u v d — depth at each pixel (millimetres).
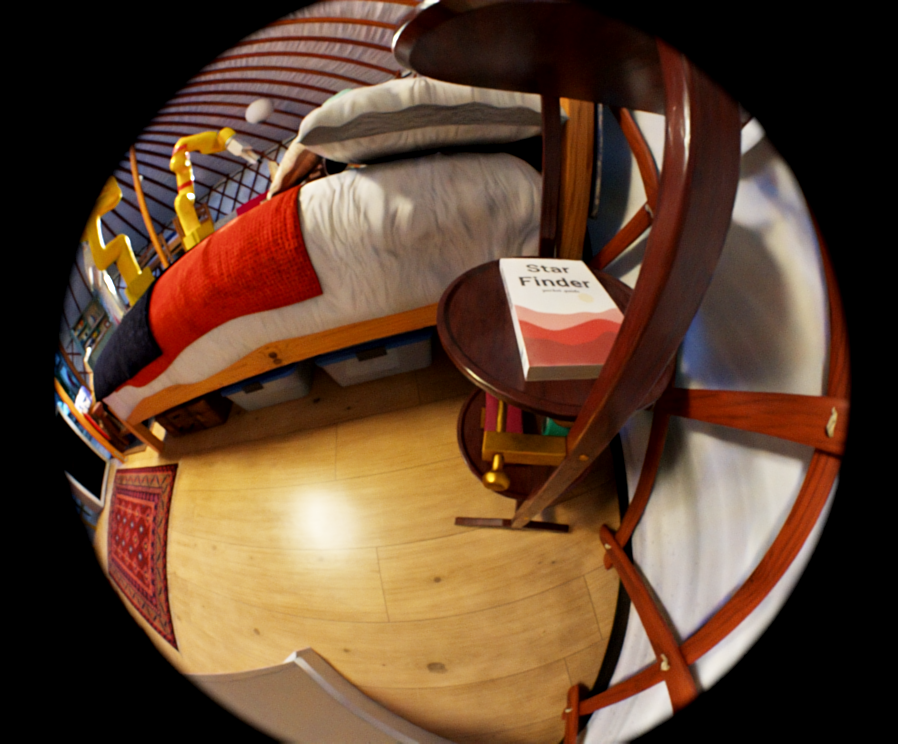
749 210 94
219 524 497
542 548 464
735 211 119
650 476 333
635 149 244
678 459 305
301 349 543
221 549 442
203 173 1551
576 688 195
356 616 380
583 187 370
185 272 290
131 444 688
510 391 184
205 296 323
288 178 476
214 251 297
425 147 335
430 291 471
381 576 450
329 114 200
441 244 418
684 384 302
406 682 266
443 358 862
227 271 317
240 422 763
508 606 387
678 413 268
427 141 308
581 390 184
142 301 262
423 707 213
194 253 295
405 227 370
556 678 240
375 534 517
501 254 439
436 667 297
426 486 590
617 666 185
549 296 239
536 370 186
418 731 146
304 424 738
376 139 268
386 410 747
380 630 360
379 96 203
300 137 207
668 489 304
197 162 1225
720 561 131
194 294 310
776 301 97
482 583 430
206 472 619
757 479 122
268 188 2568
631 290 265
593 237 573
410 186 338
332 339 548
